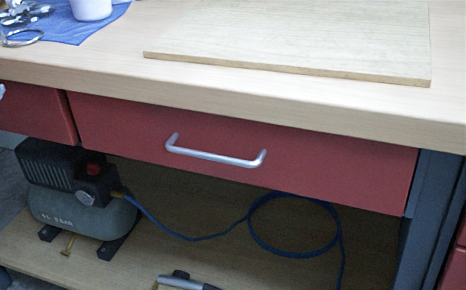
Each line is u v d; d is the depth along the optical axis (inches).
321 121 20.86
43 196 48.78
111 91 25.00
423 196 23.04
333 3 29.56
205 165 26.32
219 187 58.51
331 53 23.28
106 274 48.04
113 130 27.63
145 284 46.66
